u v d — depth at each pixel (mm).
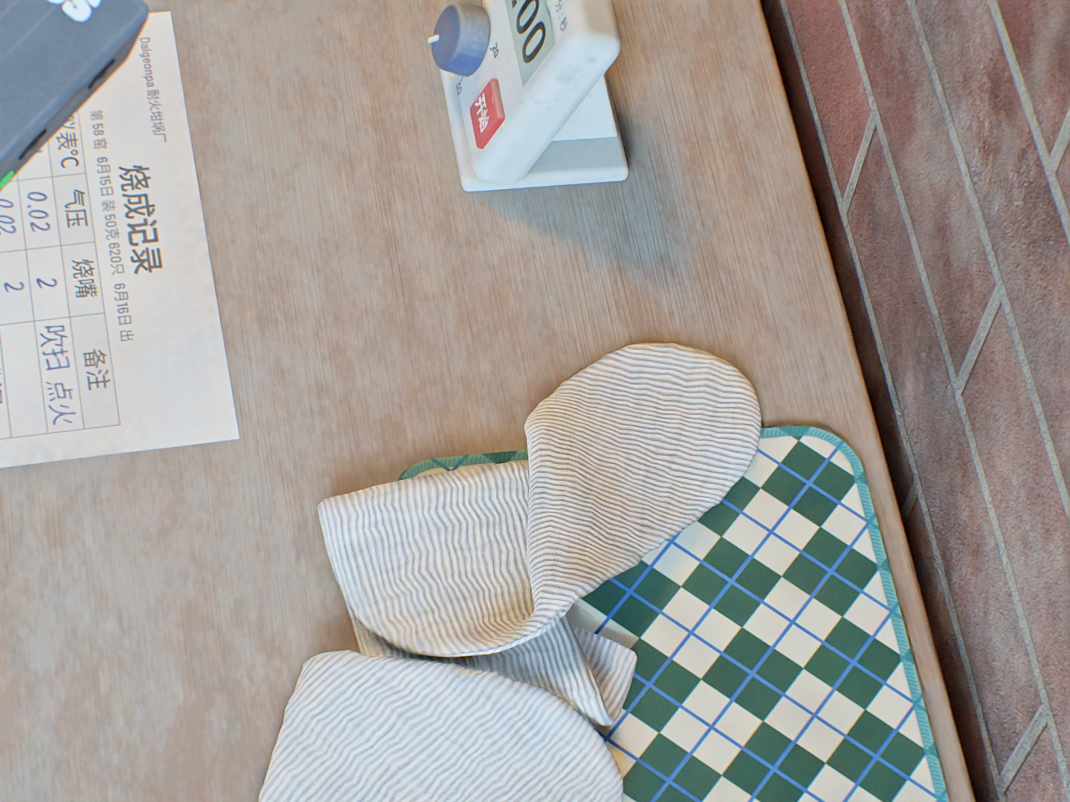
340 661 888
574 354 979
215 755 882
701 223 1016
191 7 1047
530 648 901
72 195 993
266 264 986
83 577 911
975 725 929
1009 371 862
